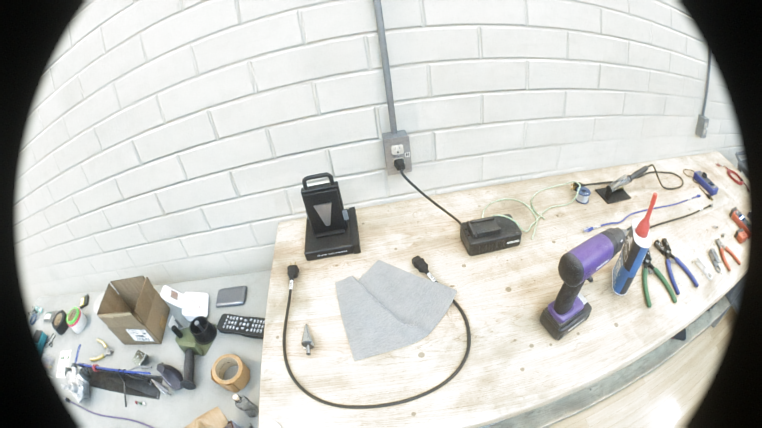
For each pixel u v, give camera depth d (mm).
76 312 916
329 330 732
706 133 1058
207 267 1156
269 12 689
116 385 742
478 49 816
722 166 999
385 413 562
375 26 755
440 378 607
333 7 709
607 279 713
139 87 721
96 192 881
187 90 768
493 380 583
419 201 1067
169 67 714
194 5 627
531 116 957
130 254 1069
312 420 559
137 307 813
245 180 969
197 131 847
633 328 584
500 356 623
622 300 653
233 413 716
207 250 1108
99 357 814
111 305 878
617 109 959
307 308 788
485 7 740
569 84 895
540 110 946
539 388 545
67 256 1018
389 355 666
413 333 691
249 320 936
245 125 866
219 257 1135
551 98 922
